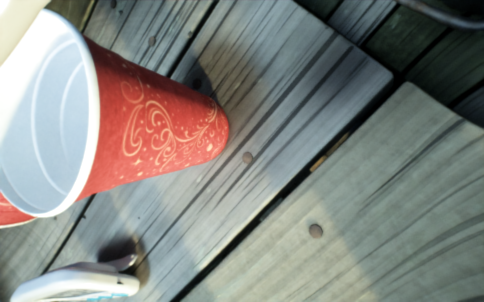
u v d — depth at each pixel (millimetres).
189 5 204
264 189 174
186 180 207
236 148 184
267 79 172
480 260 124
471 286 126
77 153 145
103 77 92
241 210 183
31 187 119
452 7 382
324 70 155
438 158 129
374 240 143
